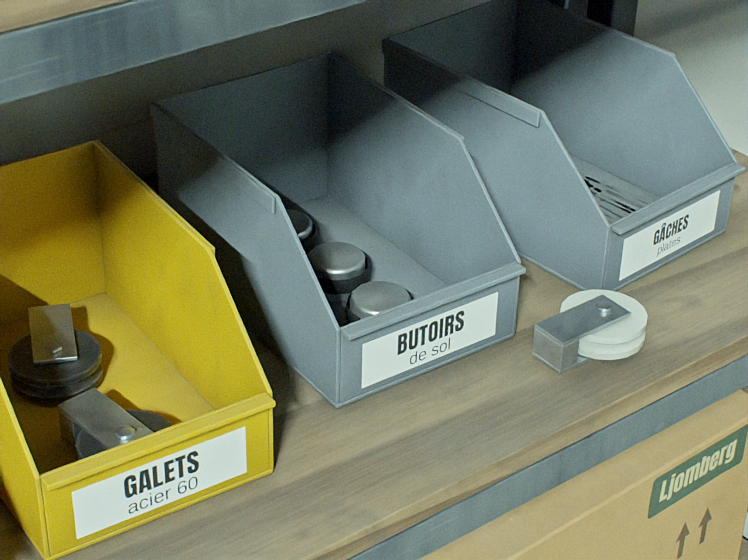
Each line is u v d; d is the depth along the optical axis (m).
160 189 1.134
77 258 1.081
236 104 1.140
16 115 1.166
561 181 1.105
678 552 1.294
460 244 1.096
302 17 0.707
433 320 1.020
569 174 1.096
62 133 1.199
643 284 1.139
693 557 1.318
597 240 1.098
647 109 1.217
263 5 0.690
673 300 1.122
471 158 1.057
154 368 1.034
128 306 1.077
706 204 1.164
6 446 0.879
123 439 0.928
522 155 1.126
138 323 1.070
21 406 0.996
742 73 1.723
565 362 1.040
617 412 1.026
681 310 1.111
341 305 1.101
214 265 0.930
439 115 1.180
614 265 1.112
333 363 0.989
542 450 0.991
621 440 1.043
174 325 1.013
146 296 1.041
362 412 1.004
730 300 1.124
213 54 1.256
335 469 0.956
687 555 1.308
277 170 1.192
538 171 1.119
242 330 0.923
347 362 0.991
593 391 1.028
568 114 1.285
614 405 1.020
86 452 0.924
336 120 1.187
